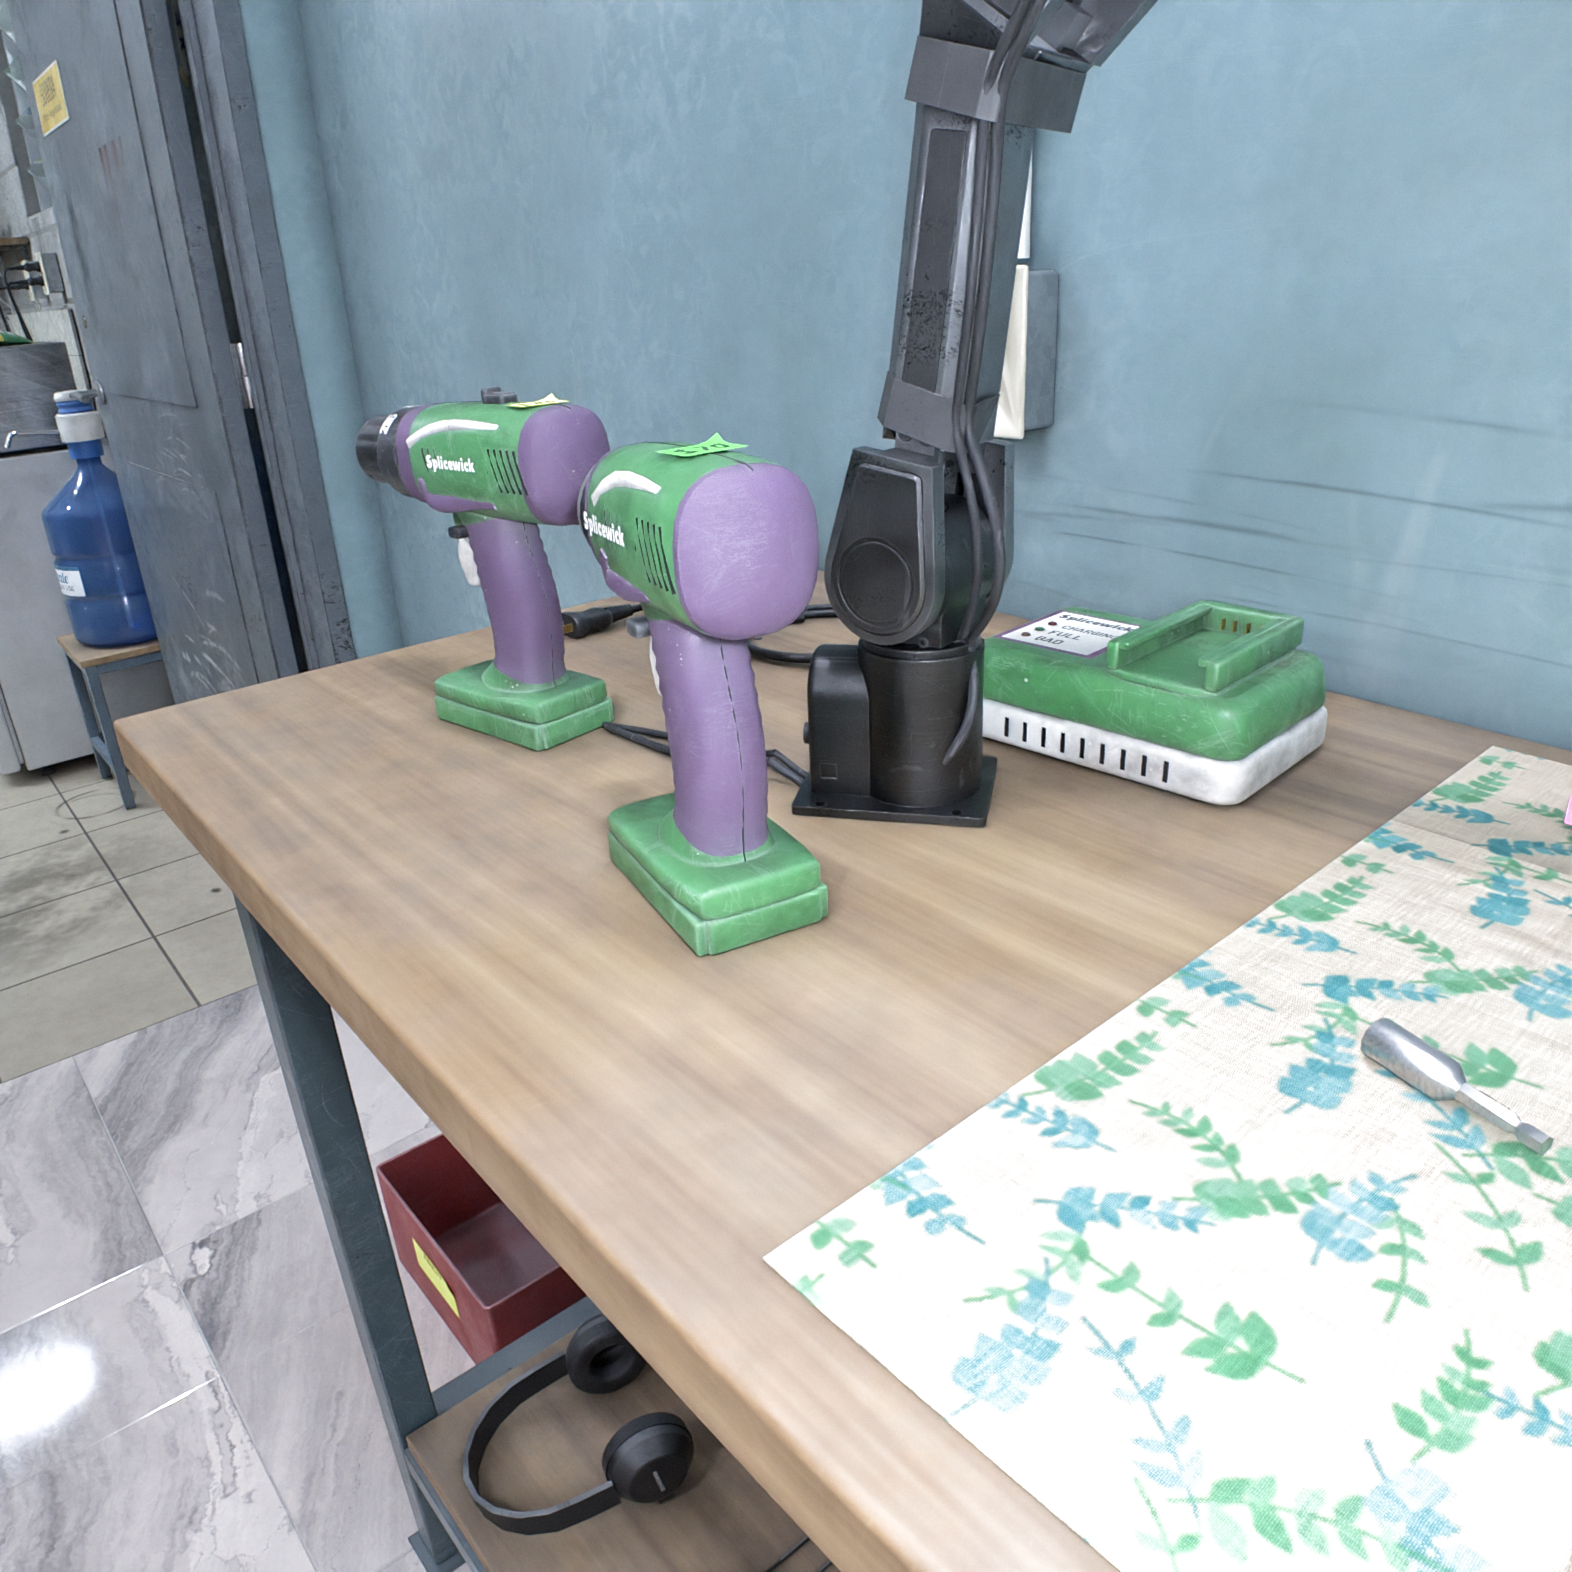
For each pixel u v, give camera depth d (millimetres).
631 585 462
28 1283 1476
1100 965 464
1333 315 670
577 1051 428
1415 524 670
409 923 518
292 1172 1660
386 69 1438
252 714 785
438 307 1515
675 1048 427
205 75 1601
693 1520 955
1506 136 575
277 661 1994
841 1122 386
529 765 680
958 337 498
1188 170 709
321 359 1744
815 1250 334
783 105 949
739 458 420
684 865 496
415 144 1437
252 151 1595
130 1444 1257
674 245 1110
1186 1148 365
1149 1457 270
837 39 885
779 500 412
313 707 792
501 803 633
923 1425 282
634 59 1073
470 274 1426
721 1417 309
